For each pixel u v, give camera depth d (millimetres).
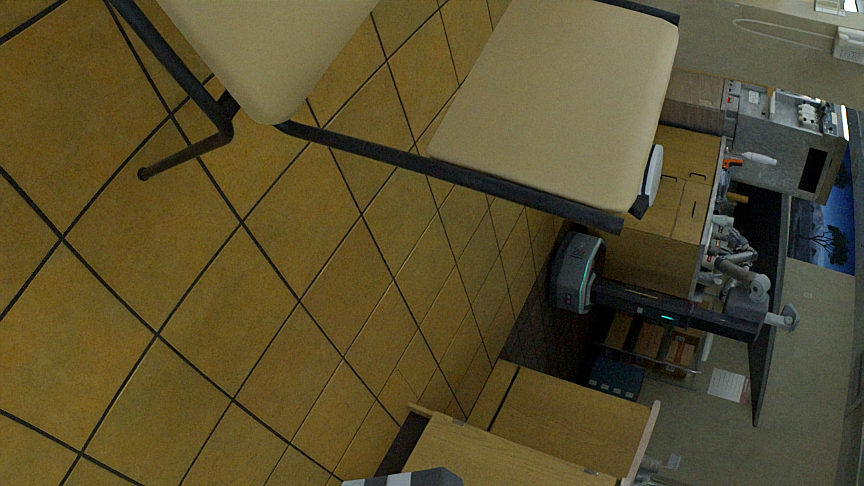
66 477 790
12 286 657
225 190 1054
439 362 2217
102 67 720
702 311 2950
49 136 667
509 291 2763
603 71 594
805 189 3663
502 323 2791
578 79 592
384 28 1370
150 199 890
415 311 1922
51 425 752
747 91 3703
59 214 718
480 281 2387
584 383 5002
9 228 637
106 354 857
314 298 1405
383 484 61
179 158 688
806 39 1979
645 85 578
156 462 1003
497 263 2516
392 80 1467
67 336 770
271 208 1188
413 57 1525
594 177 534
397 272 1754
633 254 3479
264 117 565
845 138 3616
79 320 791
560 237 3378
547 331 3673
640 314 3136
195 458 1116
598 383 4969
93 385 835
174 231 959
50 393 746
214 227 1051
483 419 2676
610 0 650
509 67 613
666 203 3364
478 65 621
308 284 1370
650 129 552
